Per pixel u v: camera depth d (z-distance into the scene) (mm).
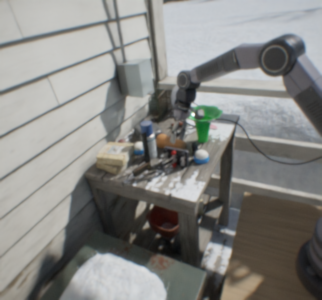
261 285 720
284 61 517
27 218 772
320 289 651
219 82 1254
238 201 1712
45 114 778
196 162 925
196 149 957
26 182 750
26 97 706
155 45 1268
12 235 732
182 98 770
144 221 1542
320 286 657
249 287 718
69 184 911
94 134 992
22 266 780
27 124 727
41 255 852
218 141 1045
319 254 646
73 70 846
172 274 774
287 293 694
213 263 1416
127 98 1165
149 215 1203
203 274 764
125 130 1186
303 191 1508
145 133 854
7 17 619
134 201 1384
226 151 1318
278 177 1562
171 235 1129
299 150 1248
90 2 857
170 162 939
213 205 1503
